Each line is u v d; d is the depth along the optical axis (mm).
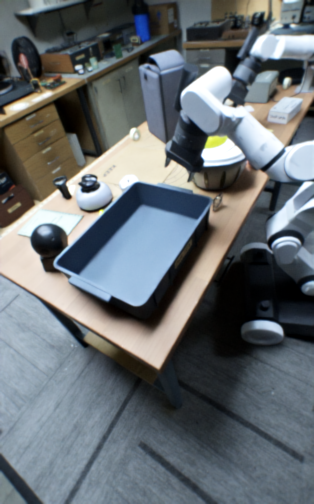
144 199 926
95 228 778
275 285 1434
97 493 1084
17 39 2169
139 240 829
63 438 1225
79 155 2645
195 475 1080
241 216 848
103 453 1167
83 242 751
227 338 1441
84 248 760
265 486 1036
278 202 2134
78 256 748
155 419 1227
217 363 1359
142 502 1049
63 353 1504
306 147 518
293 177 539
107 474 1118
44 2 2232
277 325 1275
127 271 751
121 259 785
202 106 543
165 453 1138
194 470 1090
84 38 2880
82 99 2349
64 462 1165
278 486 1032
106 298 586
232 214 860
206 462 1102
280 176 571
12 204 2171
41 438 1237
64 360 1476
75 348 1516
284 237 1065
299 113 1282
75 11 2711
